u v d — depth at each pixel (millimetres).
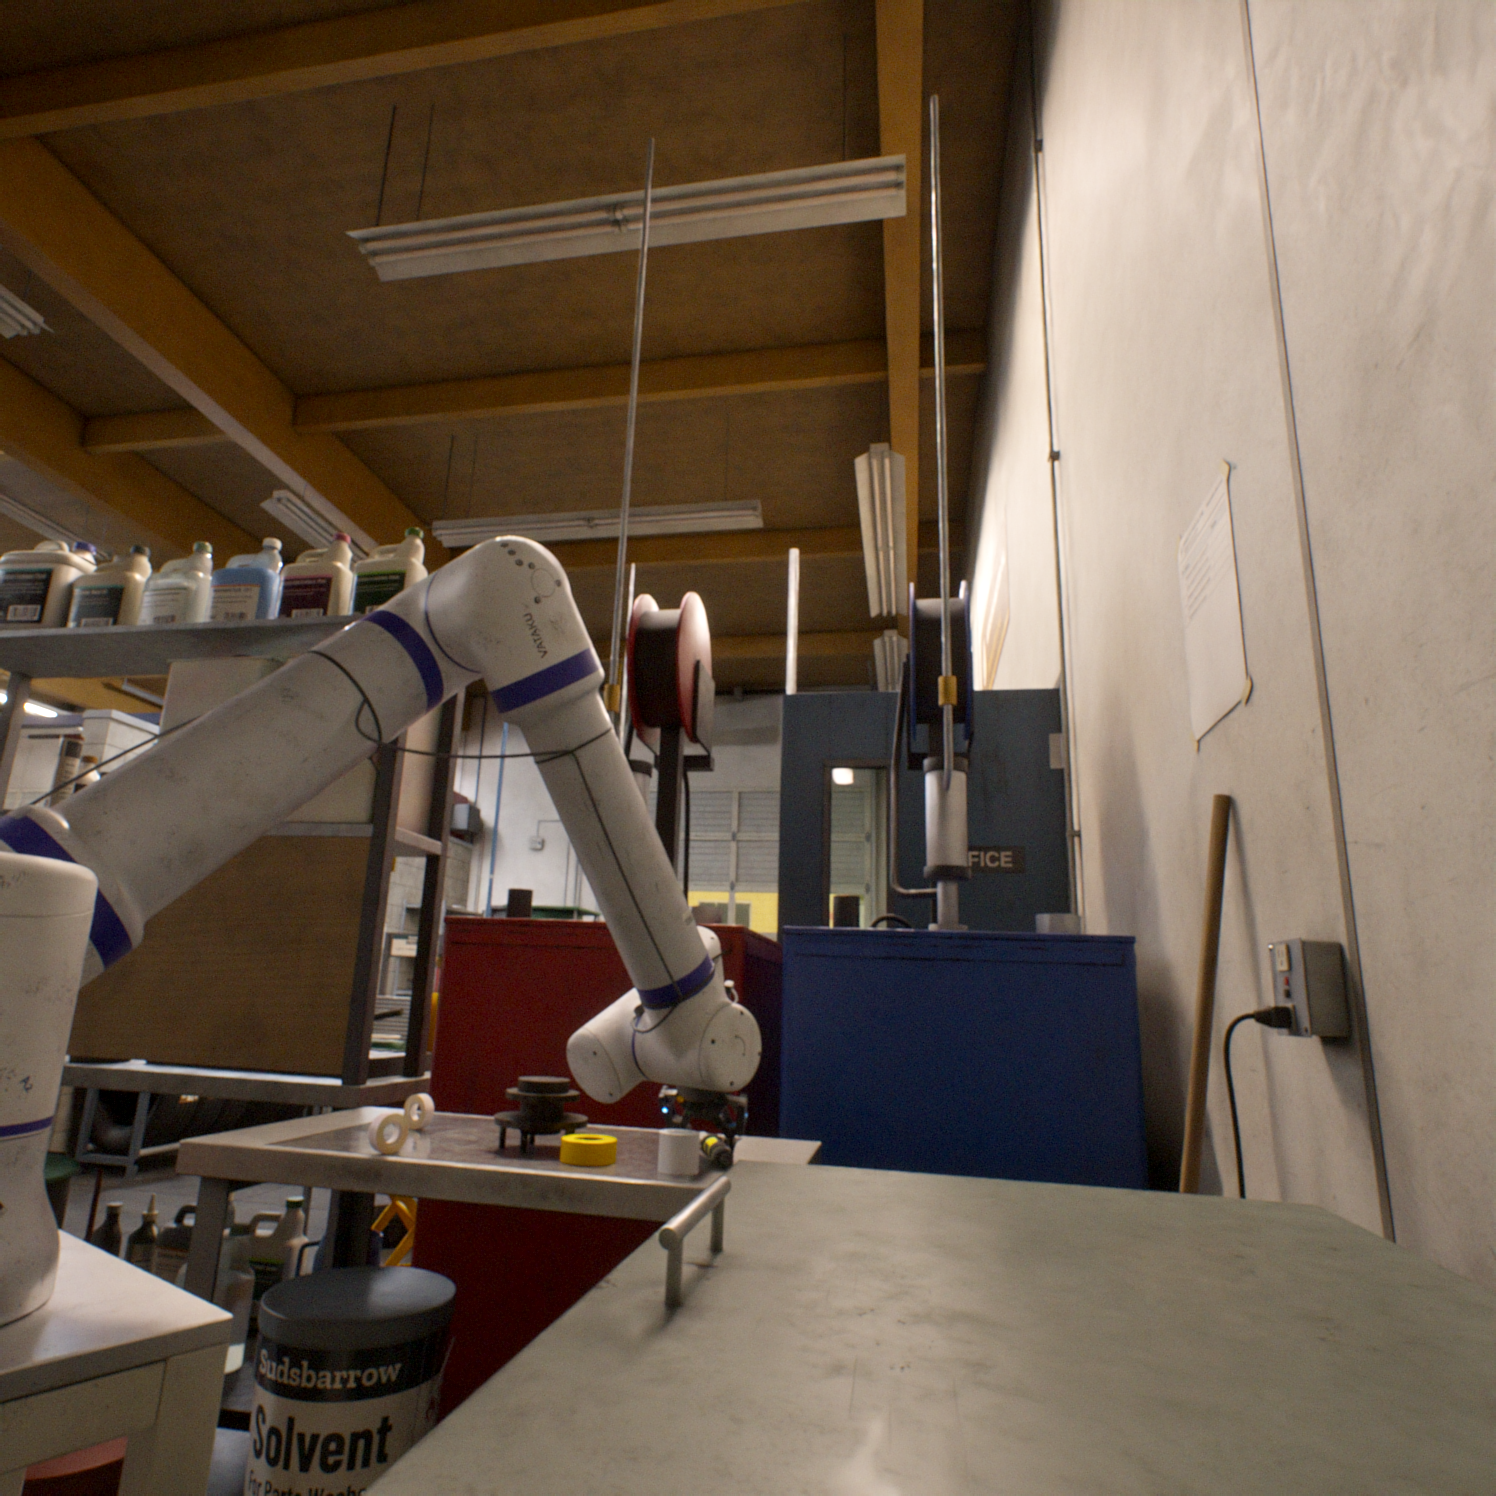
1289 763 1235
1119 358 2189
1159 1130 1901
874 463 5781
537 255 4255
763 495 7784
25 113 4330
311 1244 2390
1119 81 2166
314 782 984
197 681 2363
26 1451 537
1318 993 1083
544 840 12633
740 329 5857
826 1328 516
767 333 5882
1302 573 1189
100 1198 4867
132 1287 675
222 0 4021
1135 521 2056
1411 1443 411
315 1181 1322
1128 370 2103
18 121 4358
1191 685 1653
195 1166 1364
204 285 5674
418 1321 1430
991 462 5513
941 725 2570
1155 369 1876
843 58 4141
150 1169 5631
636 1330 500
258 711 948
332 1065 2037
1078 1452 384
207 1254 1367
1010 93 4266
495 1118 1425
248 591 2525
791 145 4574
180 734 920
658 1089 1903
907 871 3040
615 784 1074
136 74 4240
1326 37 1117
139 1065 2229
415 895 9613
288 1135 1464
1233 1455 389
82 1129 5453
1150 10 1897
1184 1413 427
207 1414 610
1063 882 2935
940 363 2225
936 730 2570
